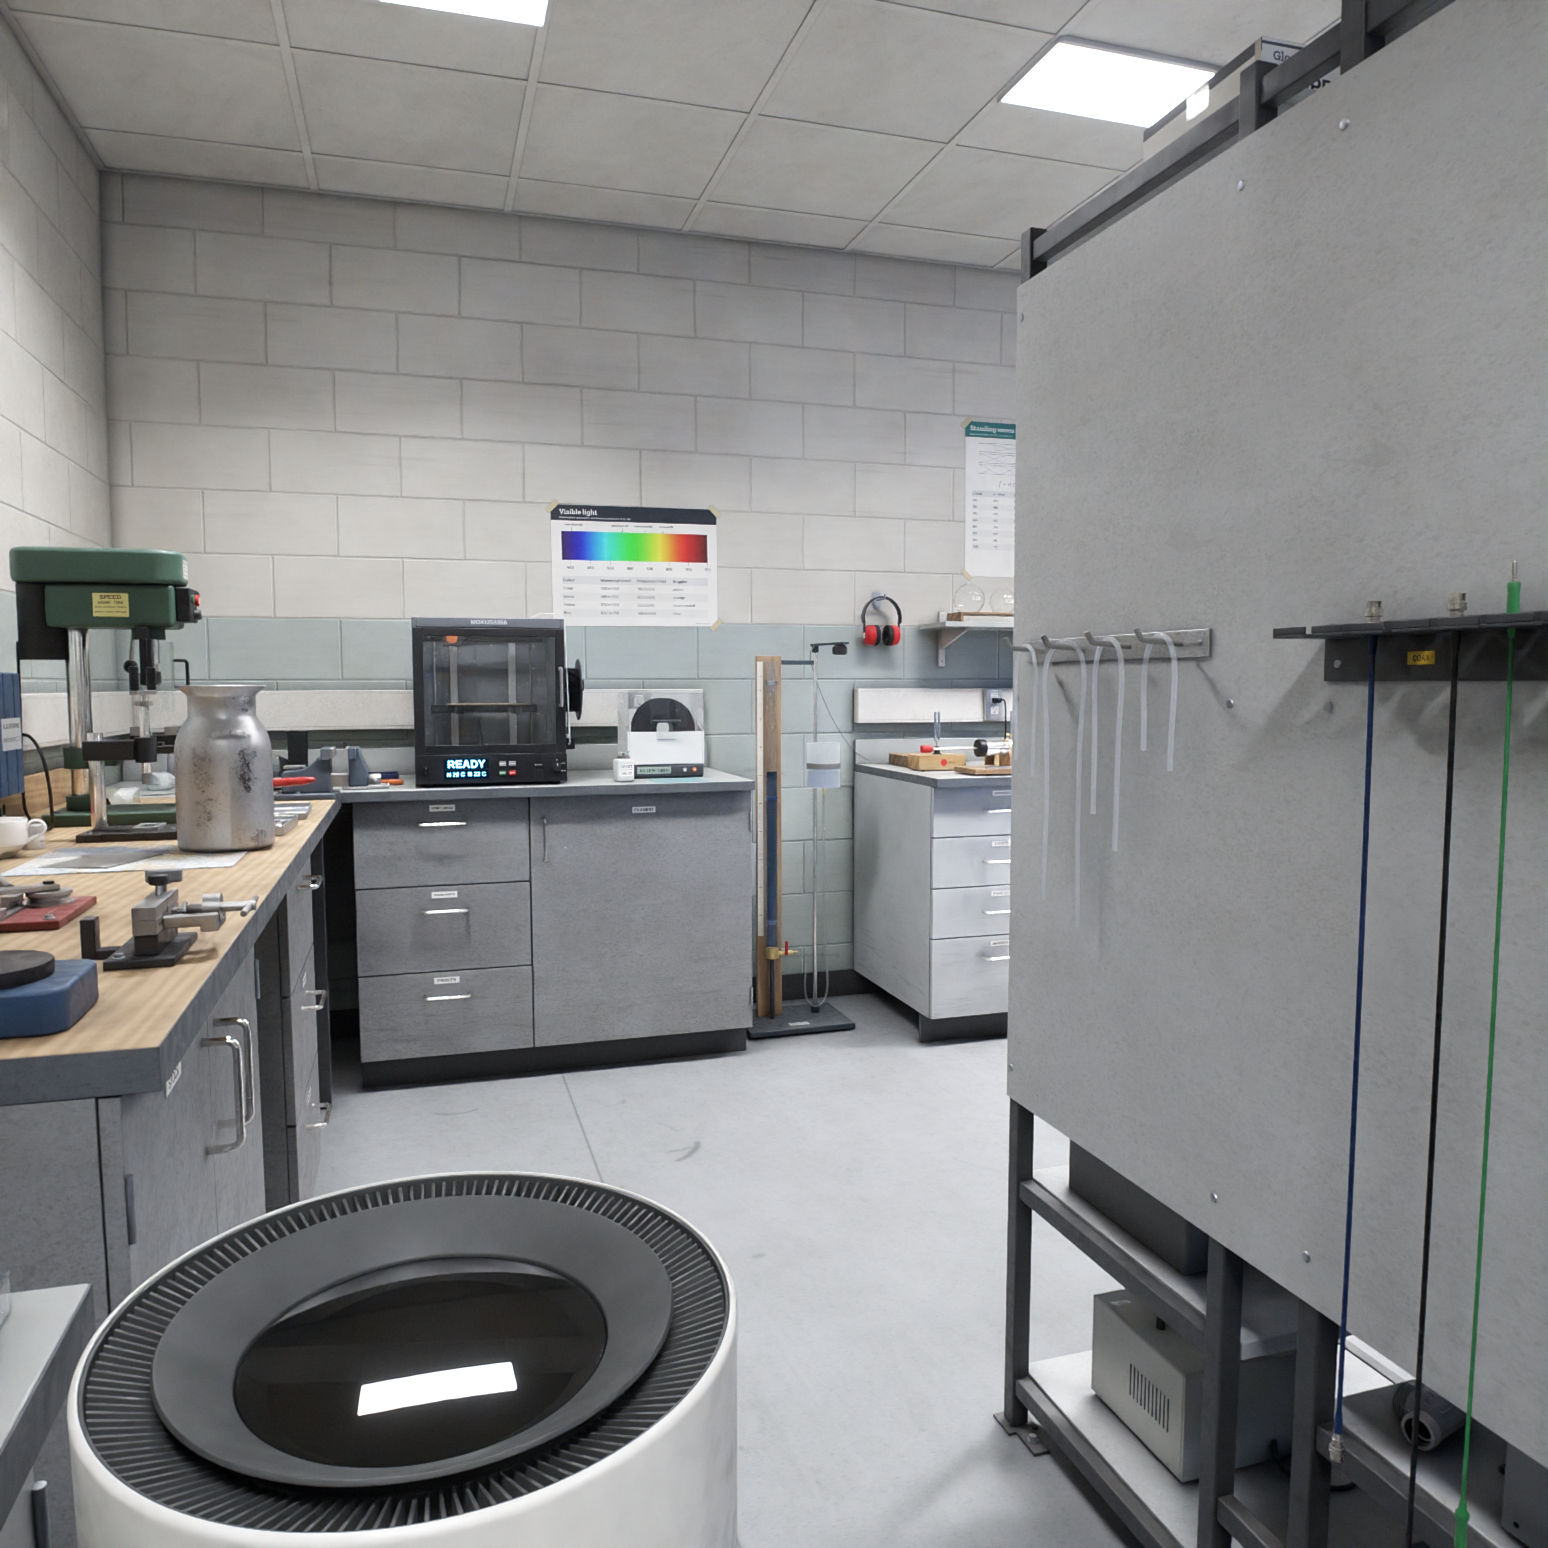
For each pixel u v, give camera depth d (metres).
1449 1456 1.153
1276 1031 1.244
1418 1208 1.066
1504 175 0.952
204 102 3.120
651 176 3.612
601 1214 0.532
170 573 2.512
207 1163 1.325
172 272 3.598
